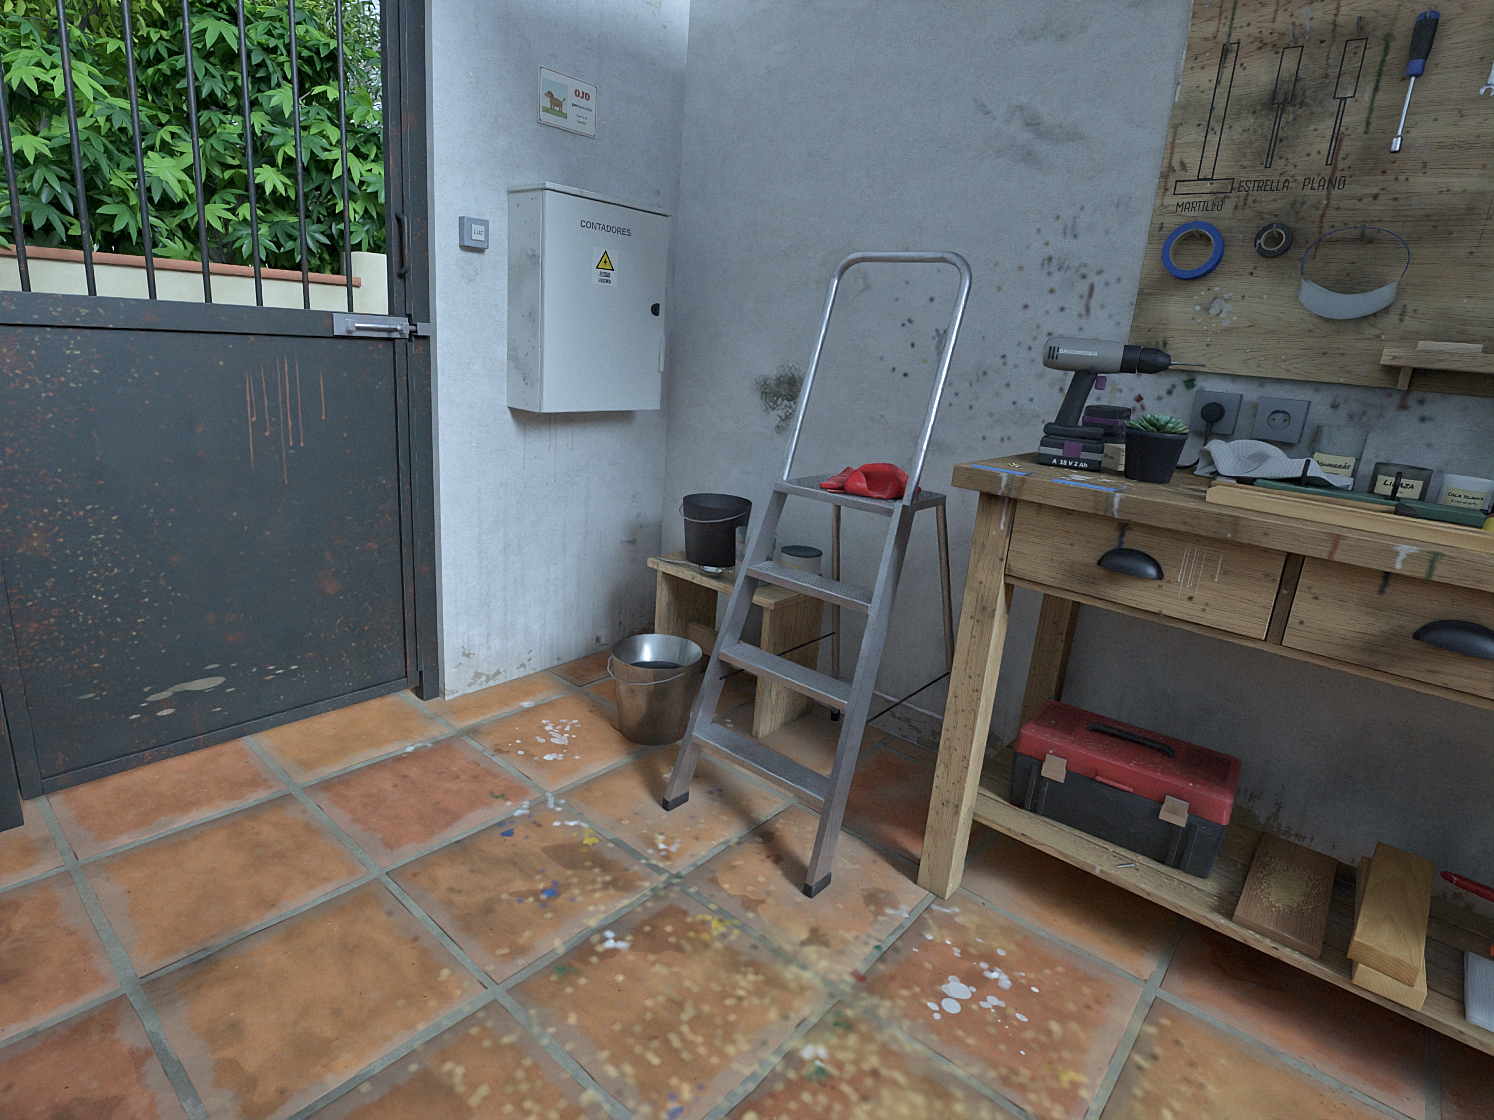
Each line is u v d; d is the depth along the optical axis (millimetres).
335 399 1932
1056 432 1496
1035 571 1403
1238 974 1484
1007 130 1852
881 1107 1172
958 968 1453
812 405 2333
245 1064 1153
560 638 2592
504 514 2317
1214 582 1220
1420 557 1022
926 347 2071
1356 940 1226
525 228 2065
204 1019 1220
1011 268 1897
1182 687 1792
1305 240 1504
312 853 1619
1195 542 1229
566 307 2115
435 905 1505
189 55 1554
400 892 1533
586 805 1863
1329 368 1511
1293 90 1478
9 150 1389
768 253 2351
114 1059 1139
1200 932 1591
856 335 2201
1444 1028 1169
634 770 2027
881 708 2339
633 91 2316
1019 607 2015
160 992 1260
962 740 1549
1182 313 1660
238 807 1745
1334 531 1085
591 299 2171
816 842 1610
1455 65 1328
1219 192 1582
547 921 1489
